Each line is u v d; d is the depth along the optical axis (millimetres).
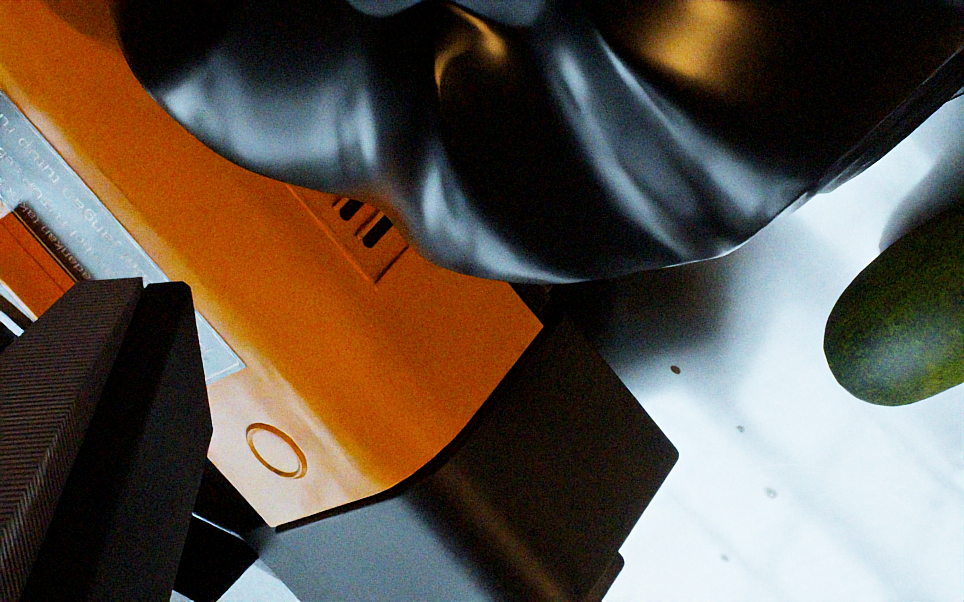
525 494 476
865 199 446
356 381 459
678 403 536
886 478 508
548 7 316
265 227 449
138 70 380
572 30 311
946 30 281
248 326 456
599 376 505
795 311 484
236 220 447
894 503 513
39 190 465
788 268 475
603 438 499
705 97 295
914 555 523
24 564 51
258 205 449
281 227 451
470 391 474
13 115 449
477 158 337
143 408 61
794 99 289
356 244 464
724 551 572
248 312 454
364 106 357
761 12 287
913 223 442
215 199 445
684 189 316
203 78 362
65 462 57
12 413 58
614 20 299
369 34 345
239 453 499
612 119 319
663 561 594
